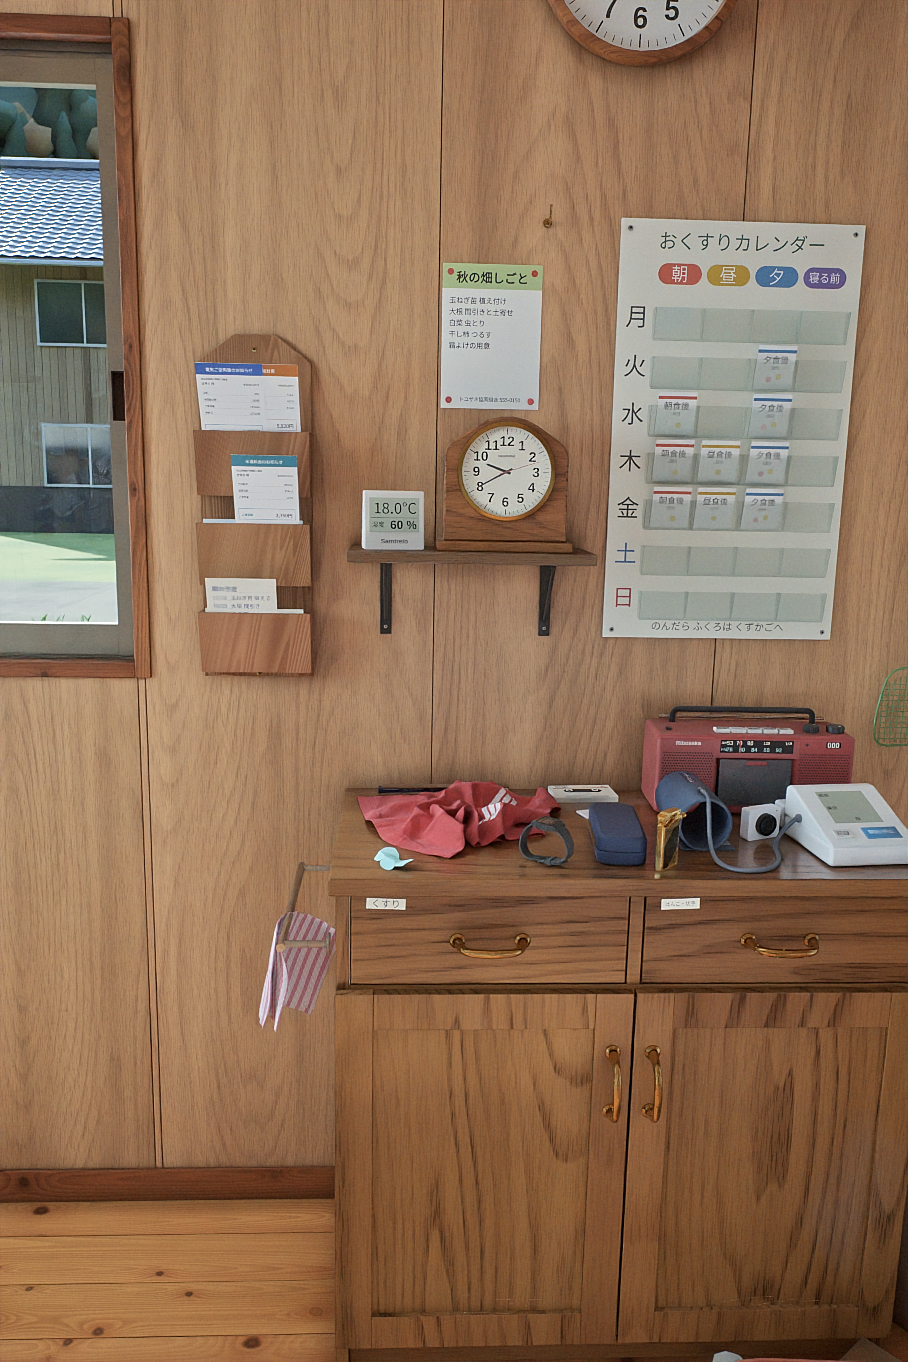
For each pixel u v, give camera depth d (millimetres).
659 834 1363
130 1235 1759
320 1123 1838
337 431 1622
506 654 1698
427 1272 1459
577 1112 1423
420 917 1369
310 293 1582
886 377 1644
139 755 1702
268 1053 1809
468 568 1670
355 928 1368
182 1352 1528
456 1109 1414
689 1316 1482
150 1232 1767
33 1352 1523
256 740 1706
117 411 1631
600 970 1395
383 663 1692
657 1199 1444
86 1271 1678
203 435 1560
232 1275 1676
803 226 1591
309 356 1599
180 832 1729
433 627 1688
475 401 1621
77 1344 1538
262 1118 1832
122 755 1701
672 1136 1436
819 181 1585
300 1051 1811
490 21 1524
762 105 1562
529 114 1550
